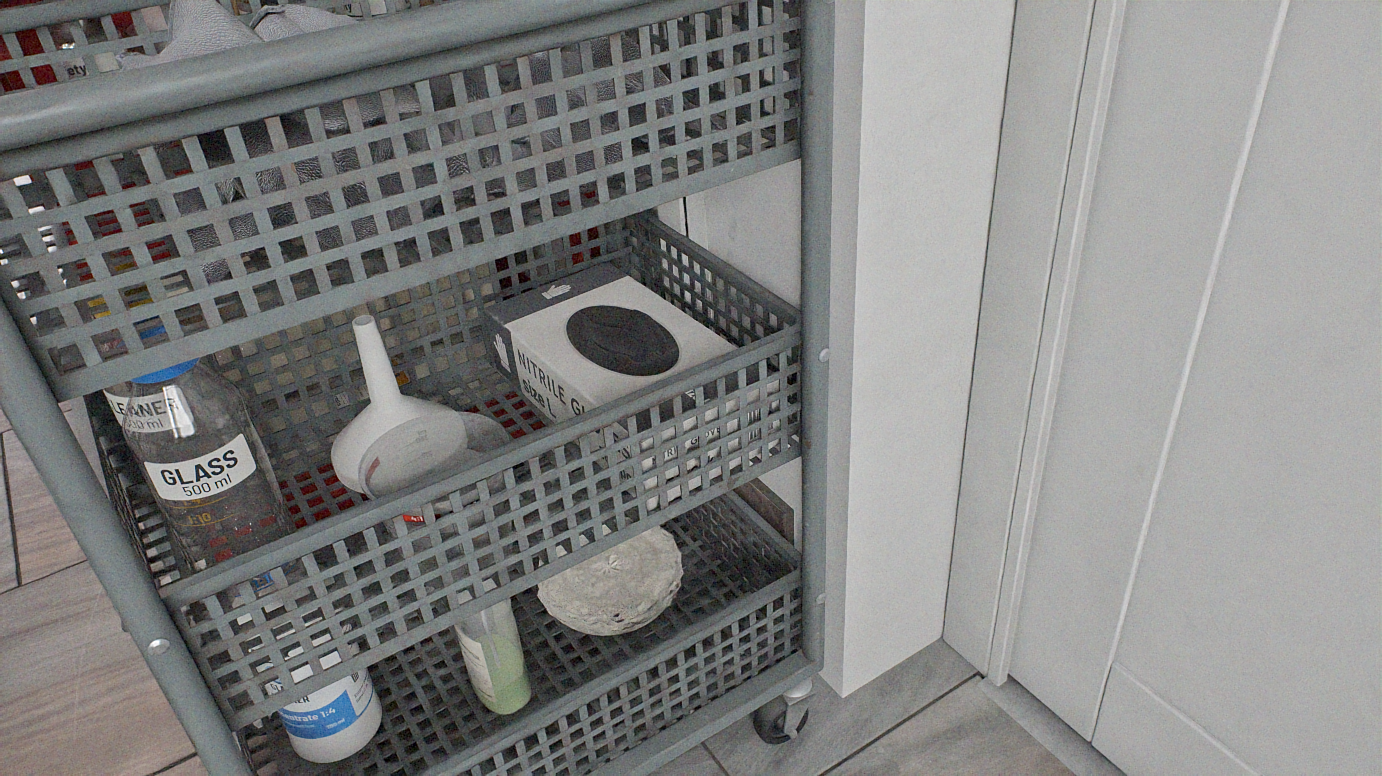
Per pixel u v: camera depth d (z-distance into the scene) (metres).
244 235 0.523
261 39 0.501
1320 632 0.629
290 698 0.590
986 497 0.836
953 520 0.889
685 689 0.803
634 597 0.913
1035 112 0.651
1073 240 0.663
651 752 0.792
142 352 0.454
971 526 0.868
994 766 0.861
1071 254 0.669
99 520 0.459
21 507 1.232
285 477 0.759
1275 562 0.637
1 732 0.960
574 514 0.647
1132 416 0.687
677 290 0.854
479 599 0.636
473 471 0.585
